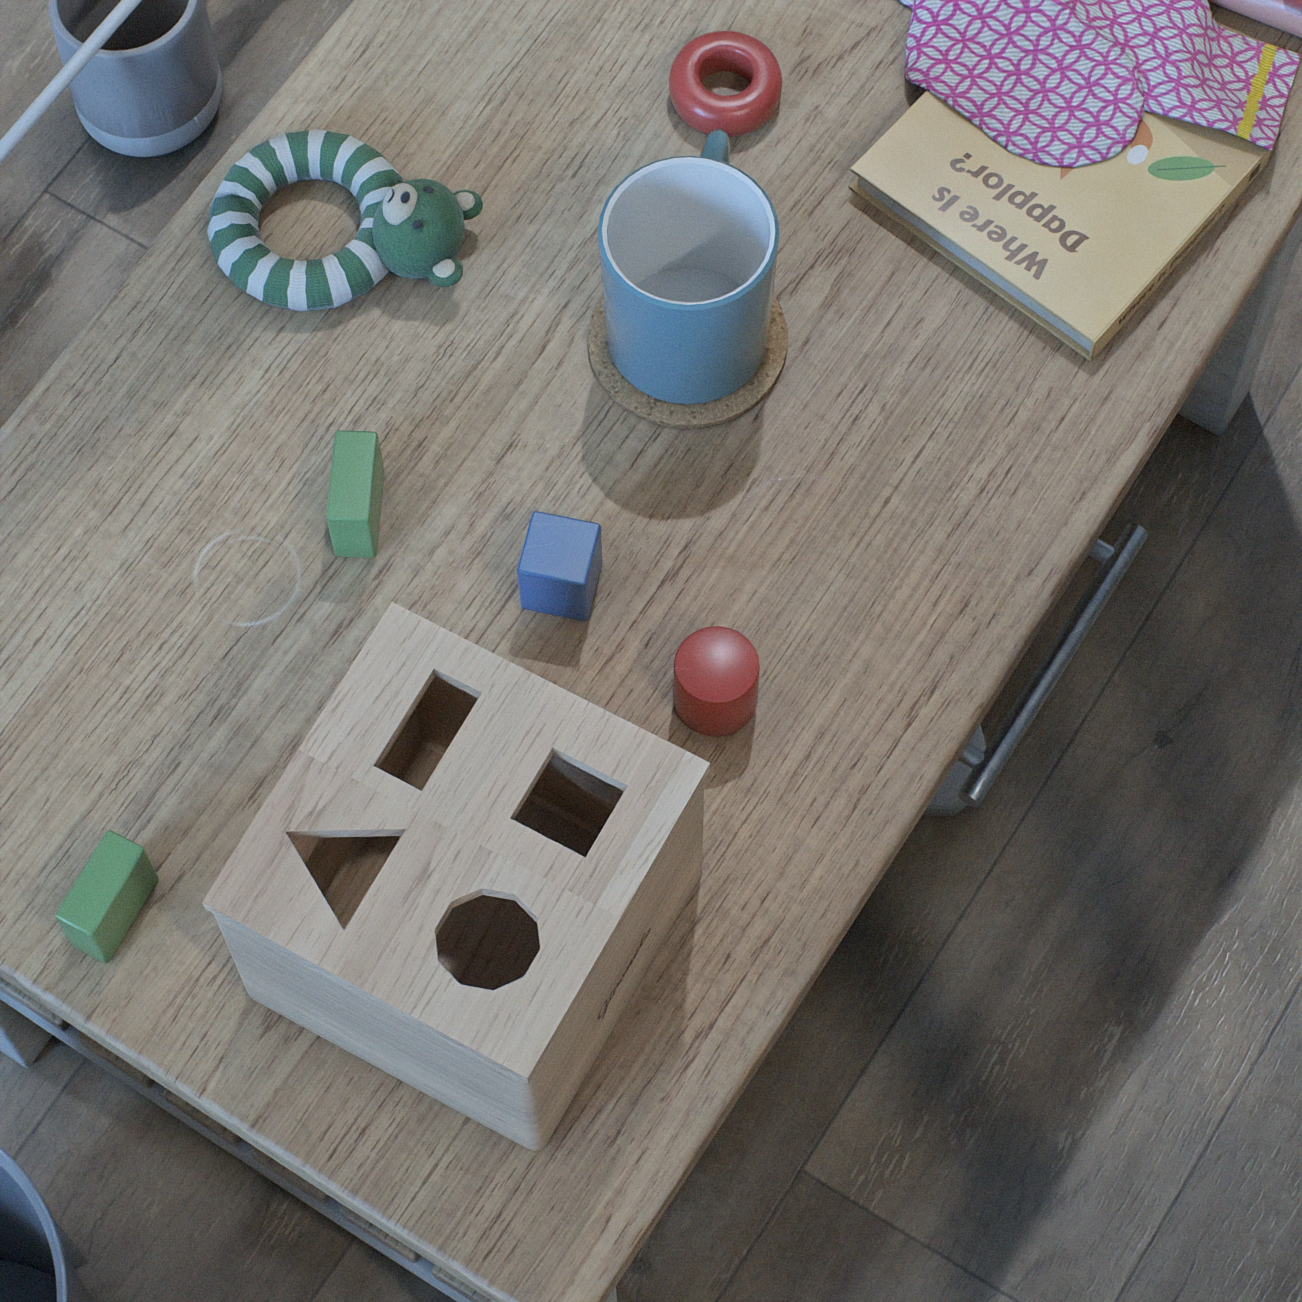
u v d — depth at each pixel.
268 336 1.443
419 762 1.345
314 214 1.472
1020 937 1.755
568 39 1.514
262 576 1.391
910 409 1.424
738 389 1.423
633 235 1.401
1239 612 1.840
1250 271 1.455
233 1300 1.670
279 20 2.030
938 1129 1.708
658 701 1.363
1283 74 1.499
